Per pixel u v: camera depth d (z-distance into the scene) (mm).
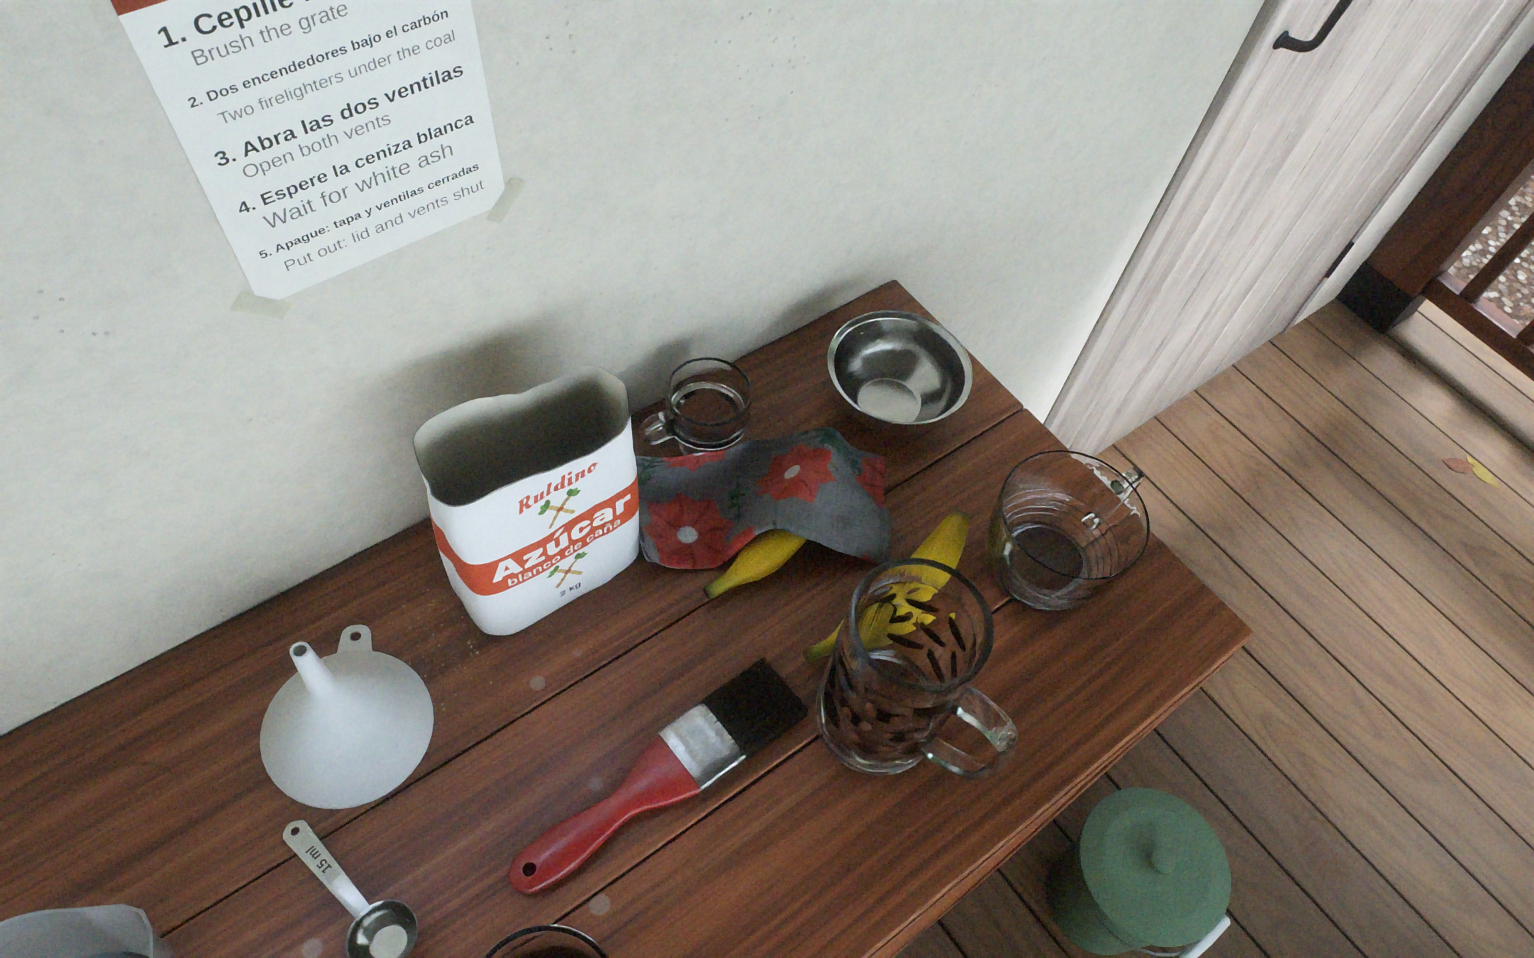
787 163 779
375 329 648
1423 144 1845
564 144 633
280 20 475
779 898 699
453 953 663
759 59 682
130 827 683
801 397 921
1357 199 1845
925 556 813
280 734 693
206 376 595
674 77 648
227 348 590
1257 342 2178
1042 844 1629
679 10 613
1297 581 1931
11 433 546
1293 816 1694
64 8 422
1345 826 1693
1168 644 829
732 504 847
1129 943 1438
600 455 671
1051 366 1481
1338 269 2149
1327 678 1831
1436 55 1535
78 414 562
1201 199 1367
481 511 634
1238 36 1088
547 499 668
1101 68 962
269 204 539
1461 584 1964
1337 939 1598
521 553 692
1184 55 1045
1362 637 1882
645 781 717
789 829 724
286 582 775
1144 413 2024
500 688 756
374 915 663
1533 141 1884
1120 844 1414
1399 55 1436
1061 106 968
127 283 525
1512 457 2141
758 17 655
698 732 737
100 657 711
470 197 616
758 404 912
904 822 734
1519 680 1868
